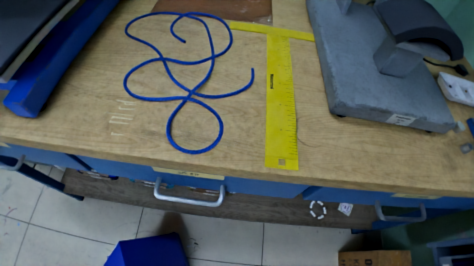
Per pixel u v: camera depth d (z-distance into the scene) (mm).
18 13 287
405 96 327
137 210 985
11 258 805
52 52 317
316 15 431
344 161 309
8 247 826
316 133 329
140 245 648
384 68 337
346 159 310
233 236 961
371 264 695
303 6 528
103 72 364
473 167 320
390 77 347
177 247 811
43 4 299
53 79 320
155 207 836
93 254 869
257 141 315
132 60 382
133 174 388
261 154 305
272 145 310
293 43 438
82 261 849
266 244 952
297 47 432
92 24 392
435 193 314
